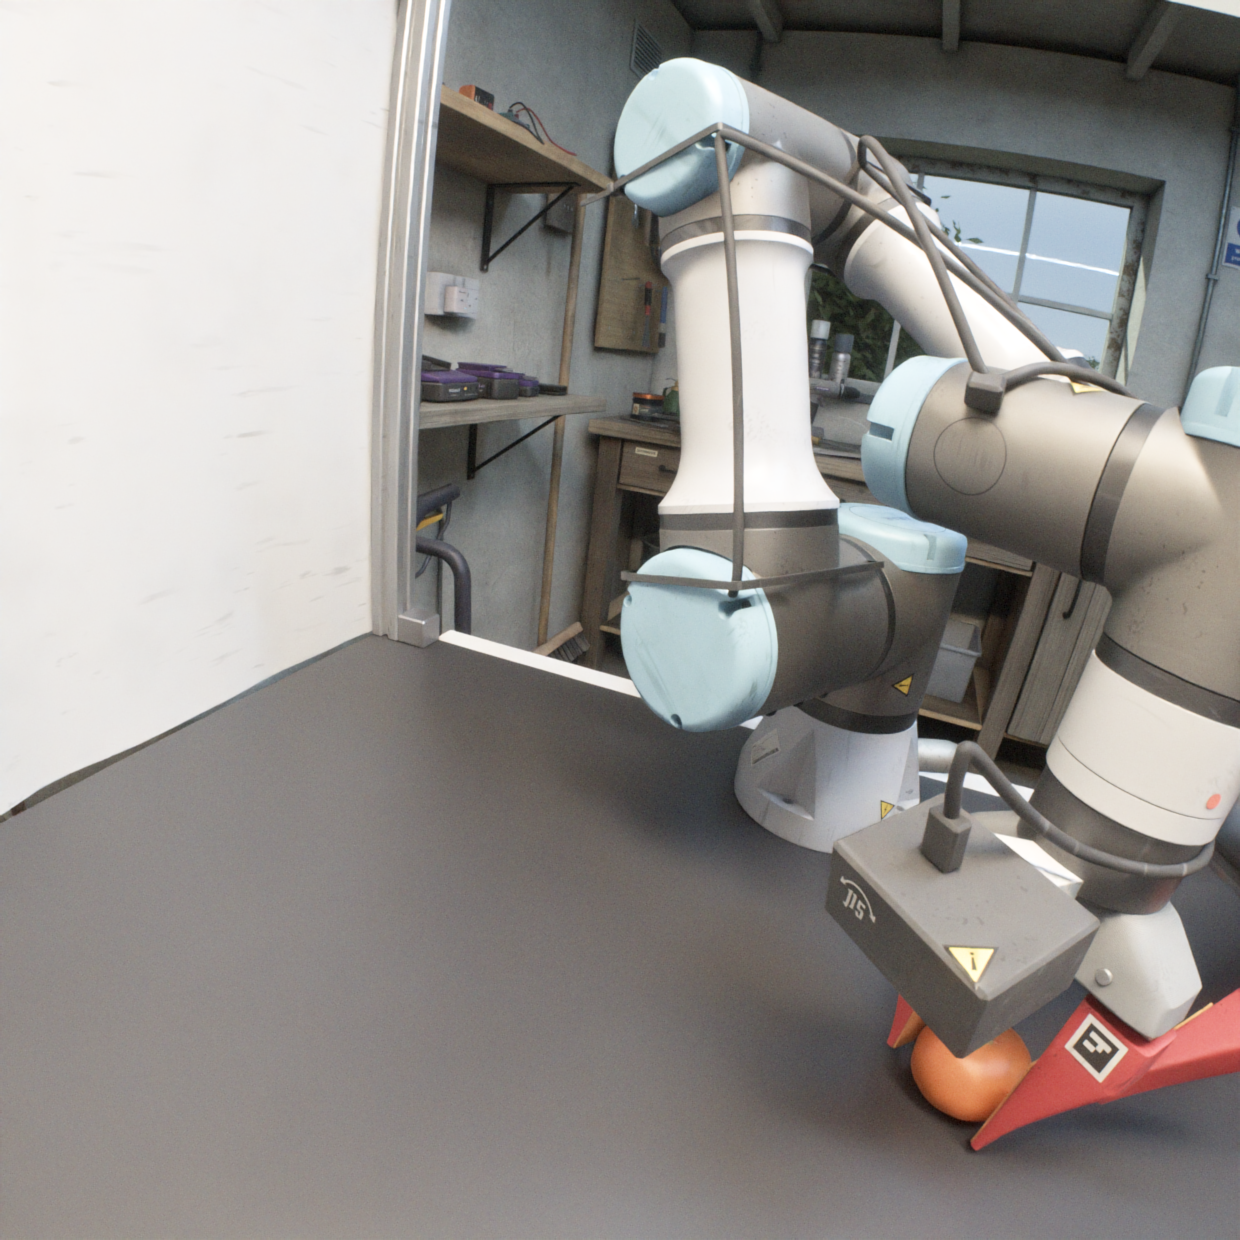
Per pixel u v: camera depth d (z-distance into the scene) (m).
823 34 1.995
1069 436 0.195
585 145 1.768
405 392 0.584
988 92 1.867
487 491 1.833
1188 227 1.760
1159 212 1.800
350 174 0.495
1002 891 0.181
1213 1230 0.202
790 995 0.331
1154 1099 0.268
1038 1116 0.220
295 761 0.470
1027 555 0.225
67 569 0.384
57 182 0.303
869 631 0.357
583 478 2.349
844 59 2.003
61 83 0.281
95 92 0.299
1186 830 0.182
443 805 0.447
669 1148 0.252
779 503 0.311
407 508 0.635
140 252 0.364
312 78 0.428
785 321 0.311
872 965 0.352
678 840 0.440
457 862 0.399
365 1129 0.245
